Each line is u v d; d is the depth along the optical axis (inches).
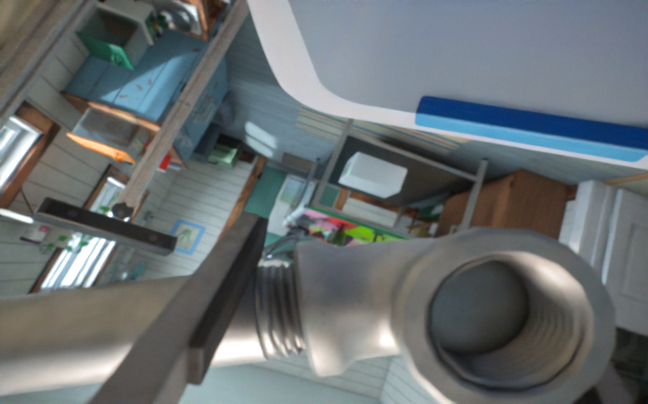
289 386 140.24
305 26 7.50
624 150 7.92
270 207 169.31
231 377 129.99
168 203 161.12
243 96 116.05
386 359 164.14
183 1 63.10
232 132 152.39
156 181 141.74
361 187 116.03
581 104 8.42
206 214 163.16
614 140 7.95
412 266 2.13
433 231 151.93
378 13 9.91
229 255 2.55
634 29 8.74
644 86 8.28
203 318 2.14
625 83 8.38
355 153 111.18
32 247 81.67
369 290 2.70
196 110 87.77
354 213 176.23
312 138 132.87
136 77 71.43
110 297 2.88
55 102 67.89
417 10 10.06
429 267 2.08
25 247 79.15
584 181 104.24
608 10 9.02
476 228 2.22
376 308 2.66
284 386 138.33
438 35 9.69
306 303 2.59
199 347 1.98
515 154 100.89
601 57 8.68
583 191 103.24
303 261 2.80
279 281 2.89
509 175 112.29
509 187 105.81
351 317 2.65
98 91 69.47
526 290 2.58
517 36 9.25
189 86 22.62
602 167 94.28
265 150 162.62
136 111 70.03
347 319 2.64
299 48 7.94
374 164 109.35
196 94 22.63
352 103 9.54
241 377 133.41
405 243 2.96
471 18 9.66
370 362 162.55
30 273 85.62
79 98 67.95
